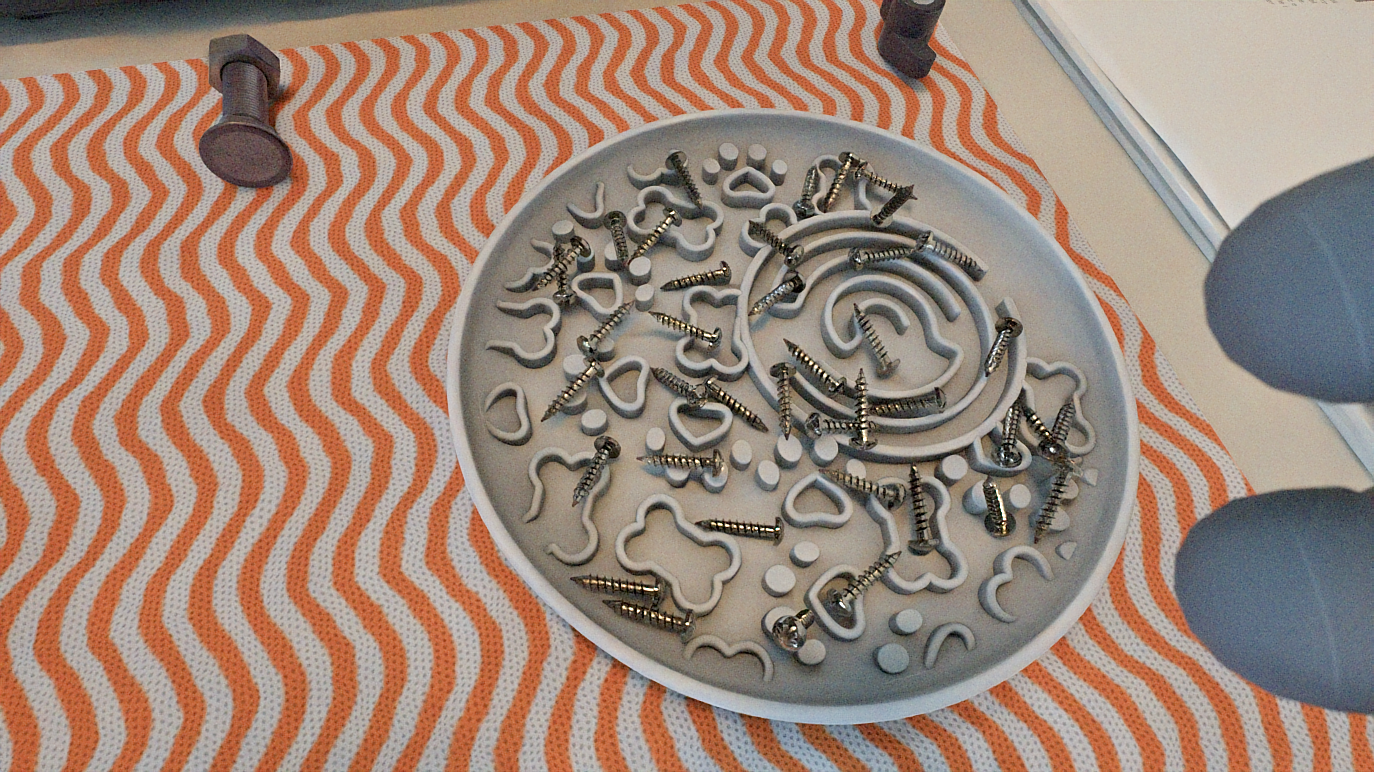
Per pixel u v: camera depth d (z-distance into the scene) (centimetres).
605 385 19.2
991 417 19.3
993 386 20.4
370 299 21.7
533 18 28.8
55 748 15.6
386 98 26.0
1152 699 17.1
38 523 17.9
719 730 16.3
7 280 21.4
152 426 19.3
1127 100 26.4
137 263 21.9
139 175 23.6
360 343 20.9
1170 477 20.0
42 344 20.4
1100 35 28.2
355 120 25.3
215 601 17.2
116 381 19.9
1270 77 27.2
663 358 20.4
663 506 18.1
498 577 17.8
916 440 19.5
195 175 23.7
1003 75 28.4
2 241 22.1
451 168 24.4
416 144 24.9
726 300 21.2
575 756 15.9
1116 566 18.7
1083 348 20.4
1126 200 25.3
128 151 24.1
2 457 18.7
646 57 27.7
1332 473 20.4
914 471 18.0
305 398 19.9
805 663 16.0
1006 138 26.5
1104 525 17.5
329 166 24.2
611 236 22.5
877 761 16.2
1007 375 20.6
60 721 15.8
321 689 16.4
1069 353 20.6
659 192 22.8
